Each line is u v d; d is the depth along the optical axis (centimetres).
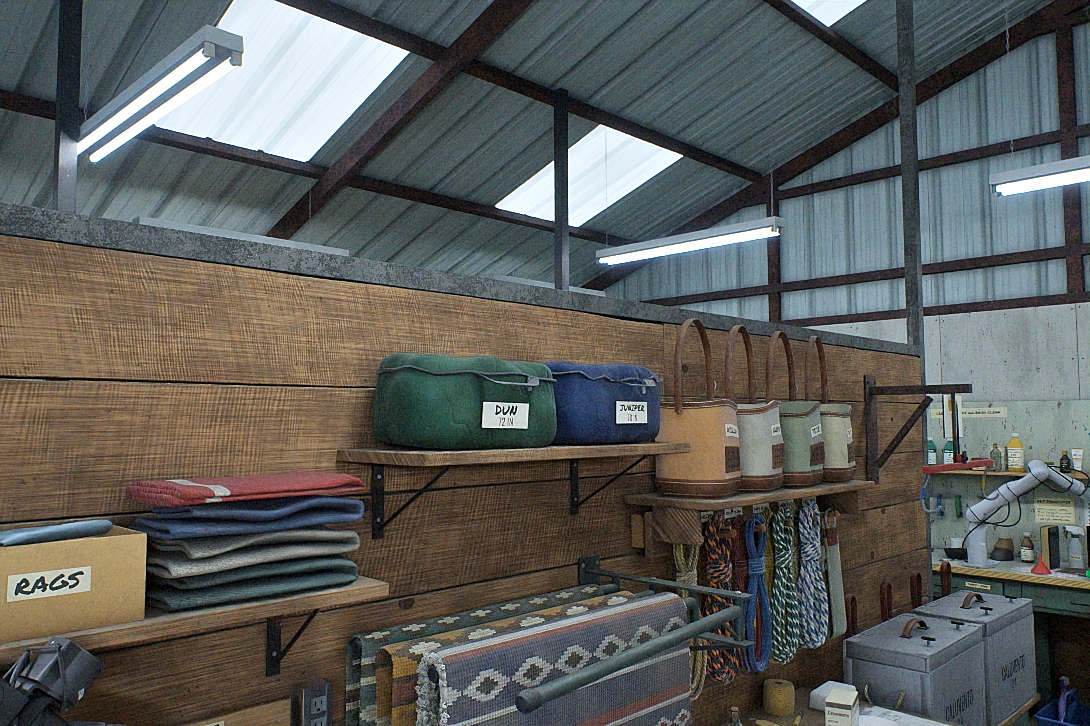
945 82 553.9
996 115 536.6
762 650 250.0
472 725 140.7
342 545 145.0
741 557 248.3
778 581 255.3
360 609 170.3
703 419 218.3
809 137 619.2
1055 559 468.3
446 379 156.4
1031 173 348.6
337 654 166.0
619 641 169.4
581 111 505.1
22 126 415.5
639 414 193.9
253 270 157.4
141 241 142.9
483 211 597.3
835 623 275.9
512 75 465.1
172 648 143.5
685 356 256.5
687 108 543.3
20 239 130.2
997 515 518.4
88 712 133.7
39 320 131.5
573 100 500.4
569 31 443.0
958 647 292.5
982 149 535.9
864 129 592.1
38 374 131.1
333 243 604.2
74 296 135.3
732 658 236.2
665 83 510.1
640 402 194.4
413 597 179.7
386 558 175.3
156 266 144.8
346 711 158.9
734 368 276.1
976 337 533.4
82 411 135.4
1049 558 463.5
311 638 162.2
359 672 161.2
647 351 242.9
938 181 563.2
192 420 148.0
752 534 244.5
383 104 466.1
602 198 635.5
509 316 204.1
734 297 664.5
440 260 673.5
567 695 157.2
